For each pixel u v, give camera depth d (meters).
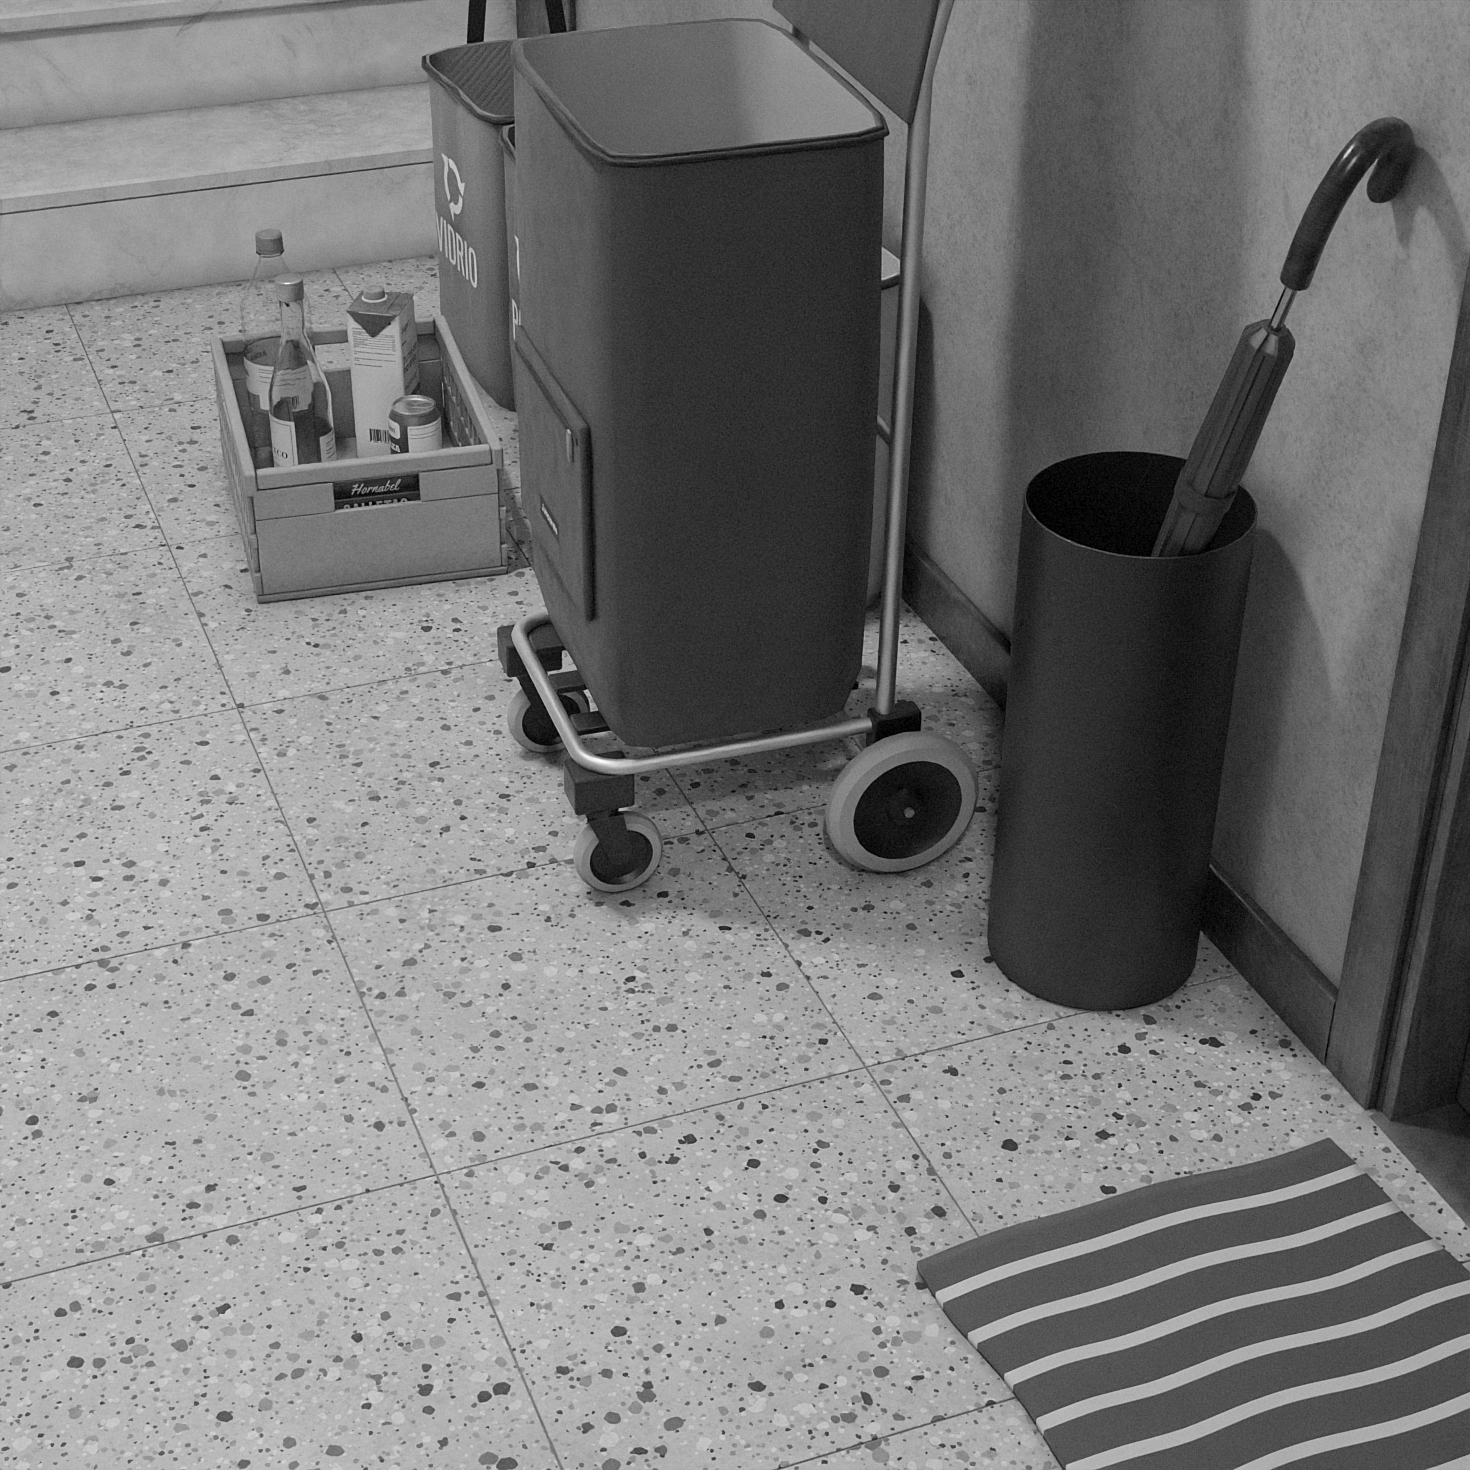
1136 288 2.358
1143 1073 2.274
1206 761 2.230
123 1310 2.016
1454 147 1.874
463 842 2.566
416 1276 2.051
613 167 2.075
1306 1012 2.295
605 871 2.480
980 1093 2.249
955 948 2.426
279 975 2.380
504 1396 1.945
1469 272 1.867
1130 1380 1.956
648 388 2.176
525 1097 2.238
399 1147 2.181
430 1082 2.254
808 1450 1.903
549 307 2.301
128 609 2.956
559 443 2.321
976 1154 2.181
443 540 2.989
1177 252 2.276
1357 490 2.080
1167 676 2.150
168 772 2.668
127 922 2.447
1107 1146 2.192
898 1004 2.353
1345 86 1.988
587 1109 2.225
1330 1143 2.182
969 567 2.830
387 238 3.840
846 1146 2.188
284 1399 1.940
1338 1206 2.117
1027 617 2.191
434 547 2.991
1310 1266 2.063
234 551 3.078
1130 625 2.122
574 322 2.230
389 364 3.167
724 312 2.160
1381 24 1.929
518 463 3.286
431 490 2.950
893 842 2.507
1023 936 2.342
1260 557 2.243
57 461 3.277
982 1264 2.055
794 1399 1.945
